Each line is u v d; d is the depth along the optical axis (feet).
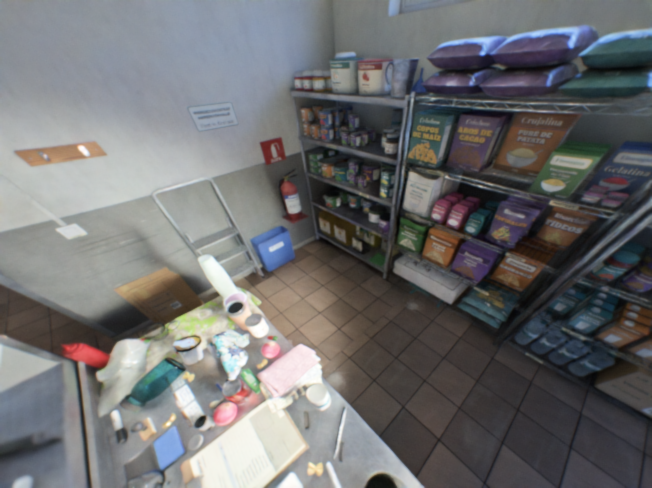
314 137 6.619
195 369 3.241
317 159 7.249
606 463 4.514
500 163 4.412
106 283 5.804
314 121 6.784
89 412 2.759
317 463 2.453
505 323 6.702
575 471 4.438
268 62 5.613
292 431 2.652
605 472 4.435
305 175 8.027
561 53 2.892
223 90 5.317
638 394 4.520
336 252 9.406
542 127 3.762
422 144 4.565
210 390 3.028
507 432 4.847
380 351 6.221
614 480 4.359
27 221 4.496
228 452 2.545
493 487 4.286
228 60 5.123
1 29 3.454
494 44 3.465
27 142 4.056
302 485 2.342
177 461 2.530
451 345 6.268
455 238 5.331
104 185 4.862
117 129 4.583
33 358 2.821
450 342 6.333
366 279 8.231
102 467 2.435
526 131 3.914
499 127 3.950
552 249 4.949
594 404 5.189
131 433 2.738
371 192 6.436
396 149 5.181
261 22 5.185
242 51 5.203
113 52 4.140
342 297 7.663
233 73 5.284
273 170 7.140
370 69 4.587
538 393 5.350
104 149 4.609
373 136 6.008
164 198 5.643
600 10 3.504
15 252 4.615
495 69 3.884
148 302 6.516
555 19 3.786
